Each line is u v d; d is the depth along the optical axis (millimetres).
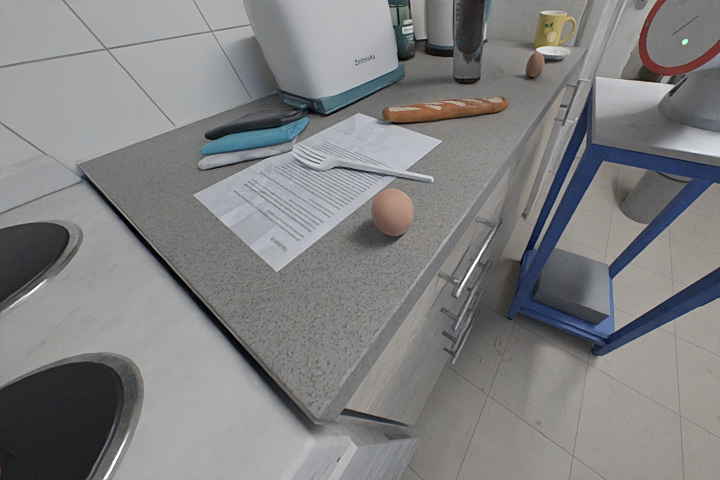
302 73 428
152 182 342
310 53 409
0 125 320
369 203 301
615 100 516
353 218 284
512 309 984
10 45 307
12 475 151
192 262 246
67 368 191
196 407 178
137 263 268
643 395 869
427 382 640
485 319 1067
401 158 369
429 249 251
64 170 357
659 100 510
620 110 481
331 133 430
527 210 1416
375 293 218
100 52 363
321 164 354
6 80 313
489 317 1072
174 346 208
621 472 740
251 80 532
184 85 449
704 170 384
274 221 283
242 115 492
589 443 786
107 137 396
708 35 293
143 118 422
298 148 359
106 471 153
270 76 560
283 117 423
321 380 173
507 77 618
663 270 1214
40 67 328
